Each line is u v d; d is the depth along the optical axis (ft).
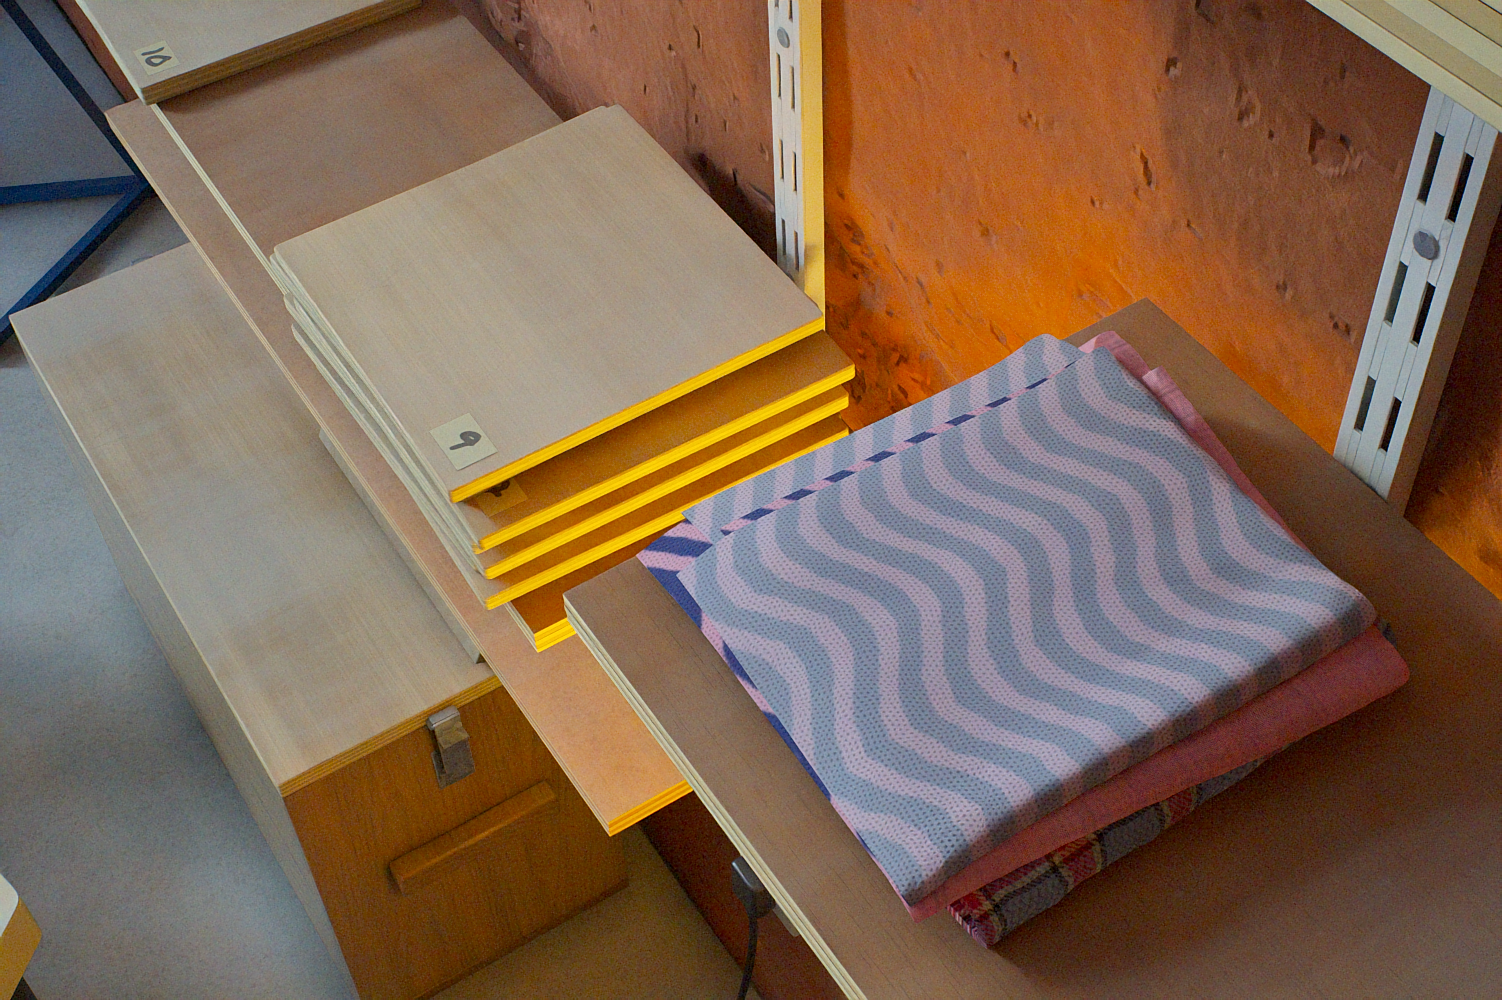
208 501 5.563
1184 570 2.048
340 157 3.918
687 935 6.064
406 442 3.153
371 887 5.420
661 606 2.154
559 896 5.995
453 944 5.836
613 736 3.768
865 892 1.910
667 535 2.190
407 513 4.165
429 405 3.081
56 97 9.024
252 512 5.529
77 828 6.406
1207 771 1.906
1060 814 1.873
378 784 5.143
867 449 2.233
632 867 6.230
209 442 5.716
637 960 6.014
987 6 2.577
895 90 2.875
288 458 5.662
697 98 3.490
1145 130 2.389
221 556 5.426
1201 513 2.096
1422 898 1.879
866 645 2.004
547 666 3.884
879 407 3.405
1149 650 1.982
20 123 8.905
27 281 8.190
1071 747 1.896
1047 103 2.559
